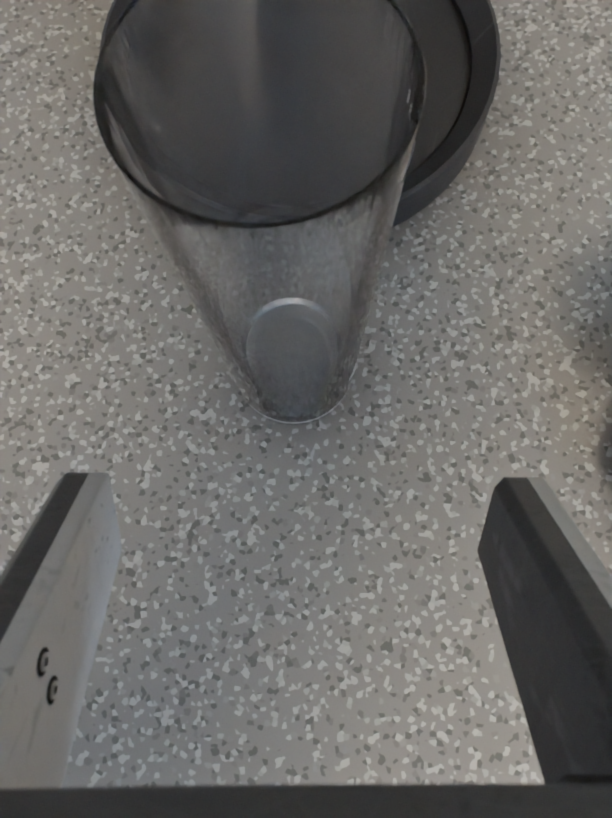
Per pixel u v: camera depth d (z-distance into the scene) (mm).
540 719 92
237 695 230
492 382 258
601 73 297
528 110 293
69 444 257
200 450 254
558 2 308
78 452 256
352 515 246
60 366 266
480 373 260
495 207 280
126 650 235
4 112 301
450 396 257
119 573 242
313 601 238
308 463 252
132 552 244
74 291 275
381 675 230
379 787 51
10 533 248
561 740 86
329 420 256
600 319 264
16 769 74
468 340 264
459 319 266
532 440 252
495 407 256
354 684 230
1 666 73
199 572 242
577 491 246
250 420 257
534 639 95
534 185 282
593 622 82
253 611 237
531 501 106
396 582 239
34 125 298
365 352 263
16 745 74
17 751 74
